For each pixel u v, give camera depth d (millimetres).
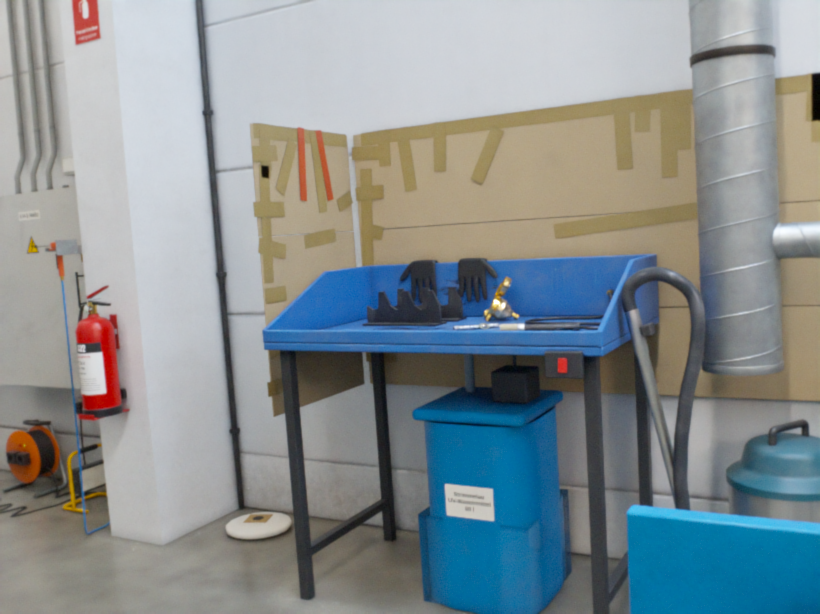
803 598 433
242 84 3385
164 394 3256
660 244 2610
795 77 2364
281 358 2600
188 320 3379
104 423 3320
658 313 2604
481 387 2792
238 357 3559
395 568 2873
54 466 4090
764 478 2233
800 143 2378
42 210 3793
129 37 3118
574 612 2457
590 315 2711
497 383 2524
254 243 3445
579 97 2703
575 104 2694
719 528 451
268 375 3487
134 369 3197
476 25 2852
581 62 2686
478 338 2206
